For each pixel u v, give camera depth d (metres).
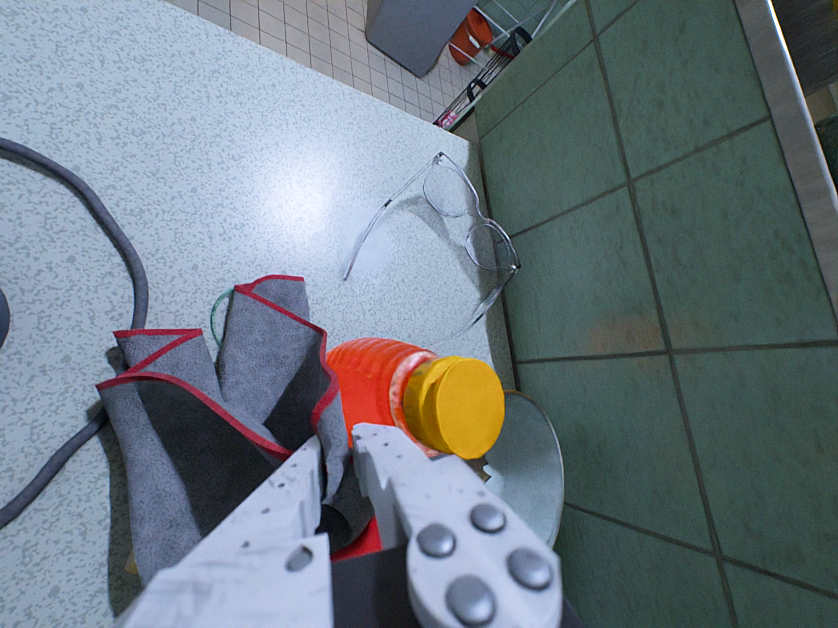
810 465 0.188
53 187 0.165
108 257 0.173
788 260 0.194
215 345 0.195
